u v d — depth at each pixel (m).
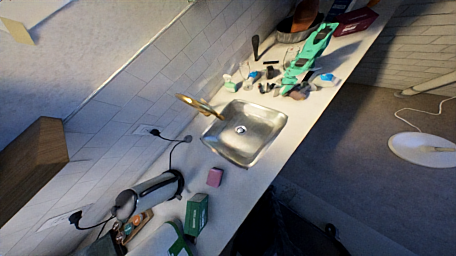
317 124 1.200
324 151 1.082
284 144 0.463
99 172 0.430
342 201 0.906
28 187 0.160
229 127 0.765
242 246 0.859
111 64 0.289
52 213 0.388
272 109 0.545
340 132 1.103
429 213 0.752
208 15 0.392
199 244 0.416
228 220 0.417
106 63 0.282
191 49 0.418
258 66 0.698
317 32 0.351
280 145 0.466
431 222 0.736
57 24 0.206
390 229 0.776
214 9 0.395
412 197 0.802
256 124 0.709
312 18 0.514
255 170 0.458
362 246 0.785
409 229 0.752
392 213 0.801
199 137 0.620
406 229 0.755
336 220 0.874
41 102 0.243
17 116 0.231
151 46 0.322
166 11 0.309
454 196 0.748
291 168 1.112
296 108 0.509
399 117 1.001
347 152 1.022
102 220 0.603
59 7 0.198
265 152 0.474
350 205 0.883
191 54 0.430
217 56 0.538
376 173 0.908
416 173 0.841
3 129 0.227
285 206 0.869
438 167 0.806
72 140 0.312
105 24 0.246
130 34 0.283
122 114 0.371
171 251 0.366
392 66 0.942
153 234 0.392
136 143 0.481
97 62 0.269
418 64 0.853
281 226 0.589
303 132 0.458
